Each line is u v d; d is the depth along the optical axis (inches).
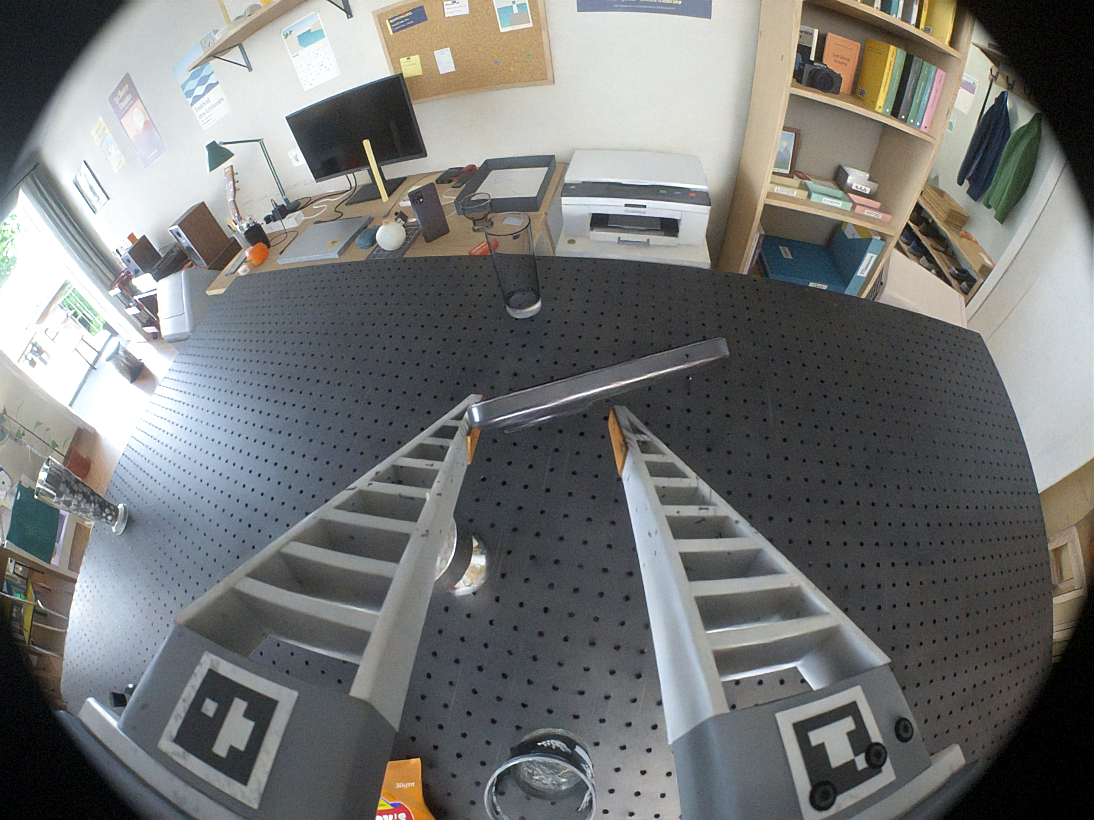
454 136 45.65
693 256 36.83
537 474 16.28
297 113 36.24
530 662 12.04
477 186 43.19
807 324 19.05
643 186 35.34
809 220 43.26
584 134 42.74
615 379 3.59
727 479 14.97
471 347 20.84
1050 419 22.55
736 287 21.24
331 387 20.68
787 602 2.30
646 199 34.41
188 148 44.87
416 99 40.21
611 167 37.61
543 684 11.52
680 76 32.75
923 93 16.36
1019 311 29.09
